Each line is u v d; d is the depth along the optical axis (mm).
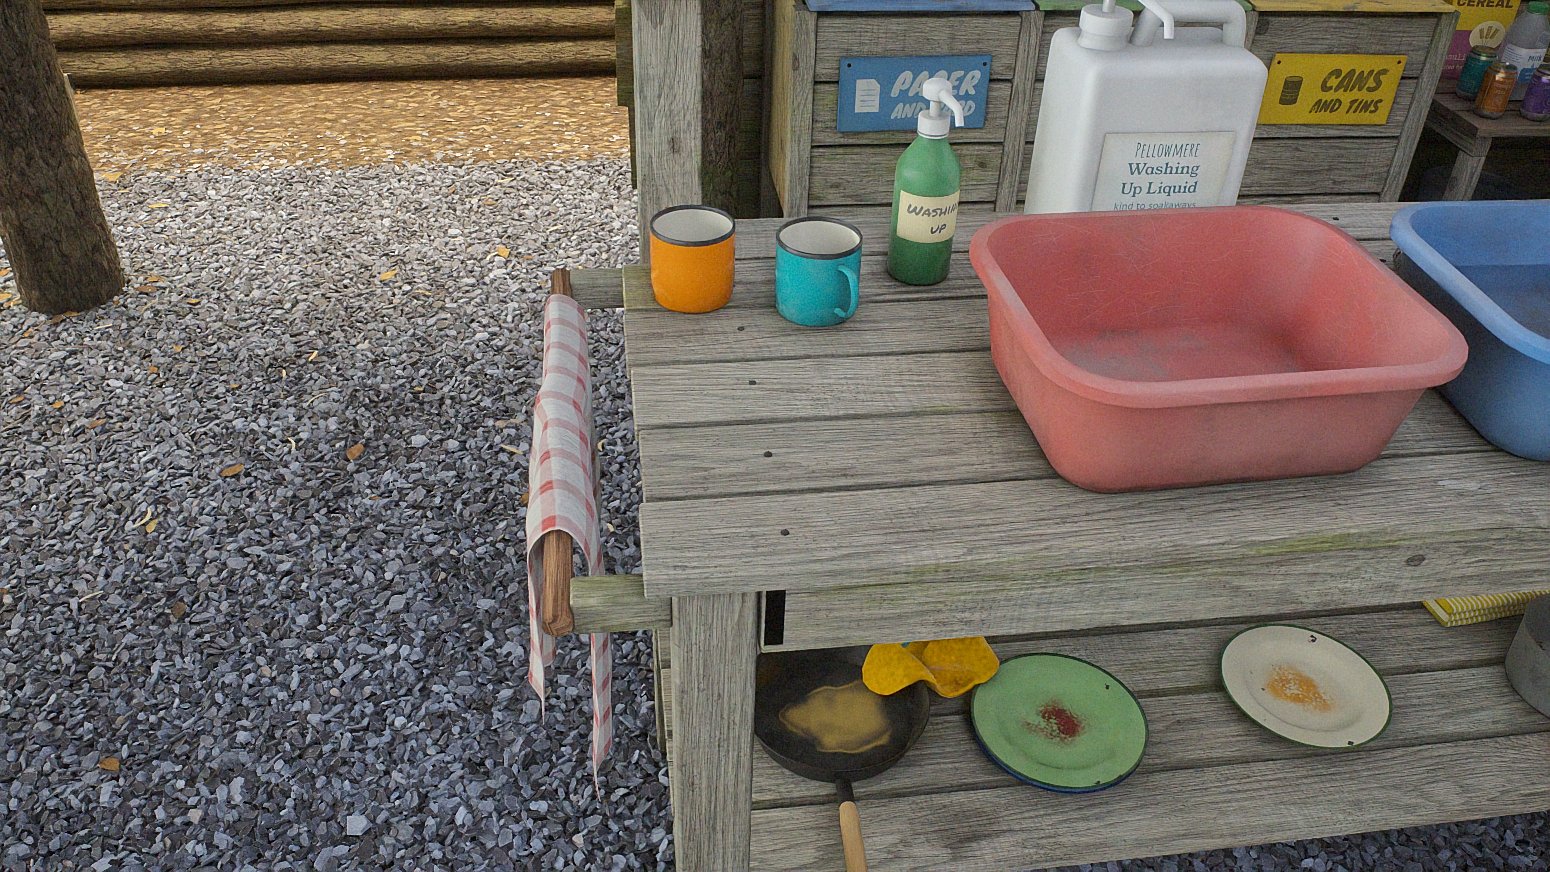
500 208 3259
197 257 2999
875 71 2393
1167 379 1151
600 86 4001
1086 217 1138
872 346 1189
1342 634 1628
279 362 2620
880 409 1103
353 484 2301
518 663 1950
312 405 2540
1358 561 1022
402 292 2883
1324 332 1136
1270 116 2560
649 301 1245
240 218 3168
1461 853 1704
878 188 2550
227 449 2374
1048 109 1218
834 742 1450
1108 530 976
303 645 1962
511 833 1687
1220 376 1158
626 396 2555
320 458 2366
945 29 2372
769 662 1522
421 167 3461
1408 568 1036
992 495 1007
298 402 2510
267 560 2119
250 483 2325
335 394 2533
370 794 1732
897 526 972
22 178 2565
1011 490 1014
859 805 1383
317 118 3715
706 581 921
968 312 1249
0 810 1684
